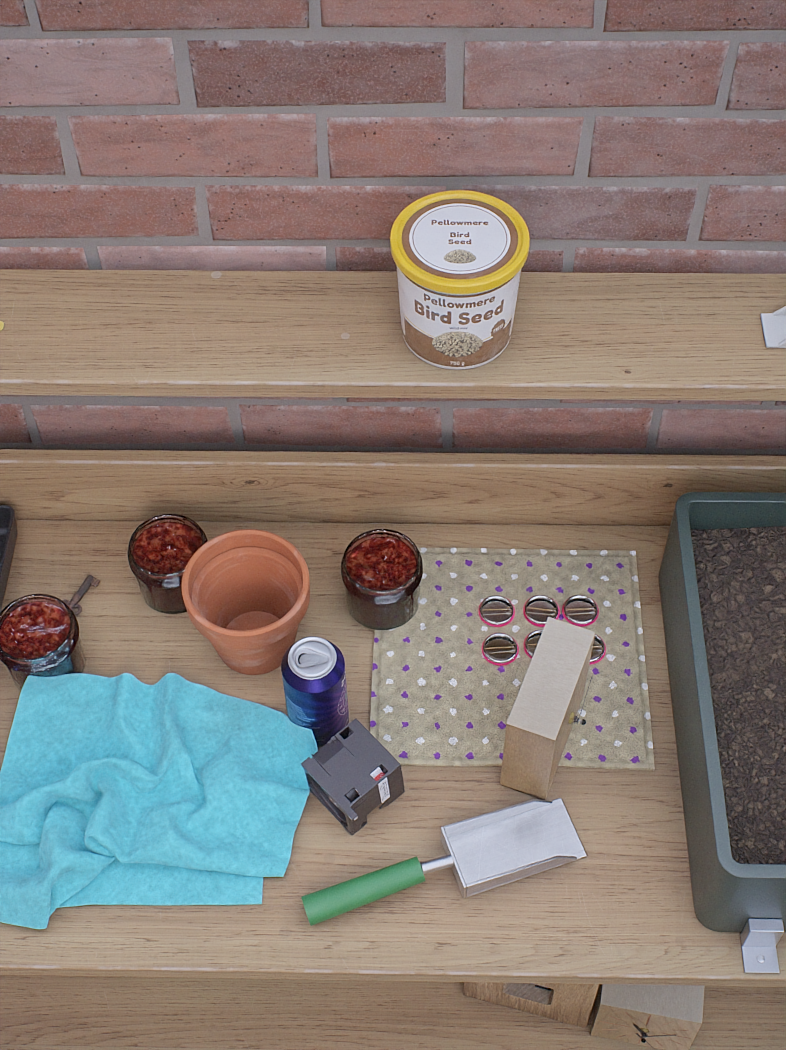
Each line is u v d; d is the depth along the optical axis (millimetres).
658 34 1145
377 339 1273
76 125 1225
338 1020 1811
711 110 1203
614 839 1342
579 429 1536
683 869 1324
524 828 1346
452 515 1551
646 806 1361
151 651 1469
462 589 1505
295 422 1534
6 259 1353
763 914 1247
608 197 1279
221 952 1282
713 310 1289
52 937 1292
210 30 1150
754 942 1269
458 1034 1799
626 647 1461
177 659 1463
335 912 1283
